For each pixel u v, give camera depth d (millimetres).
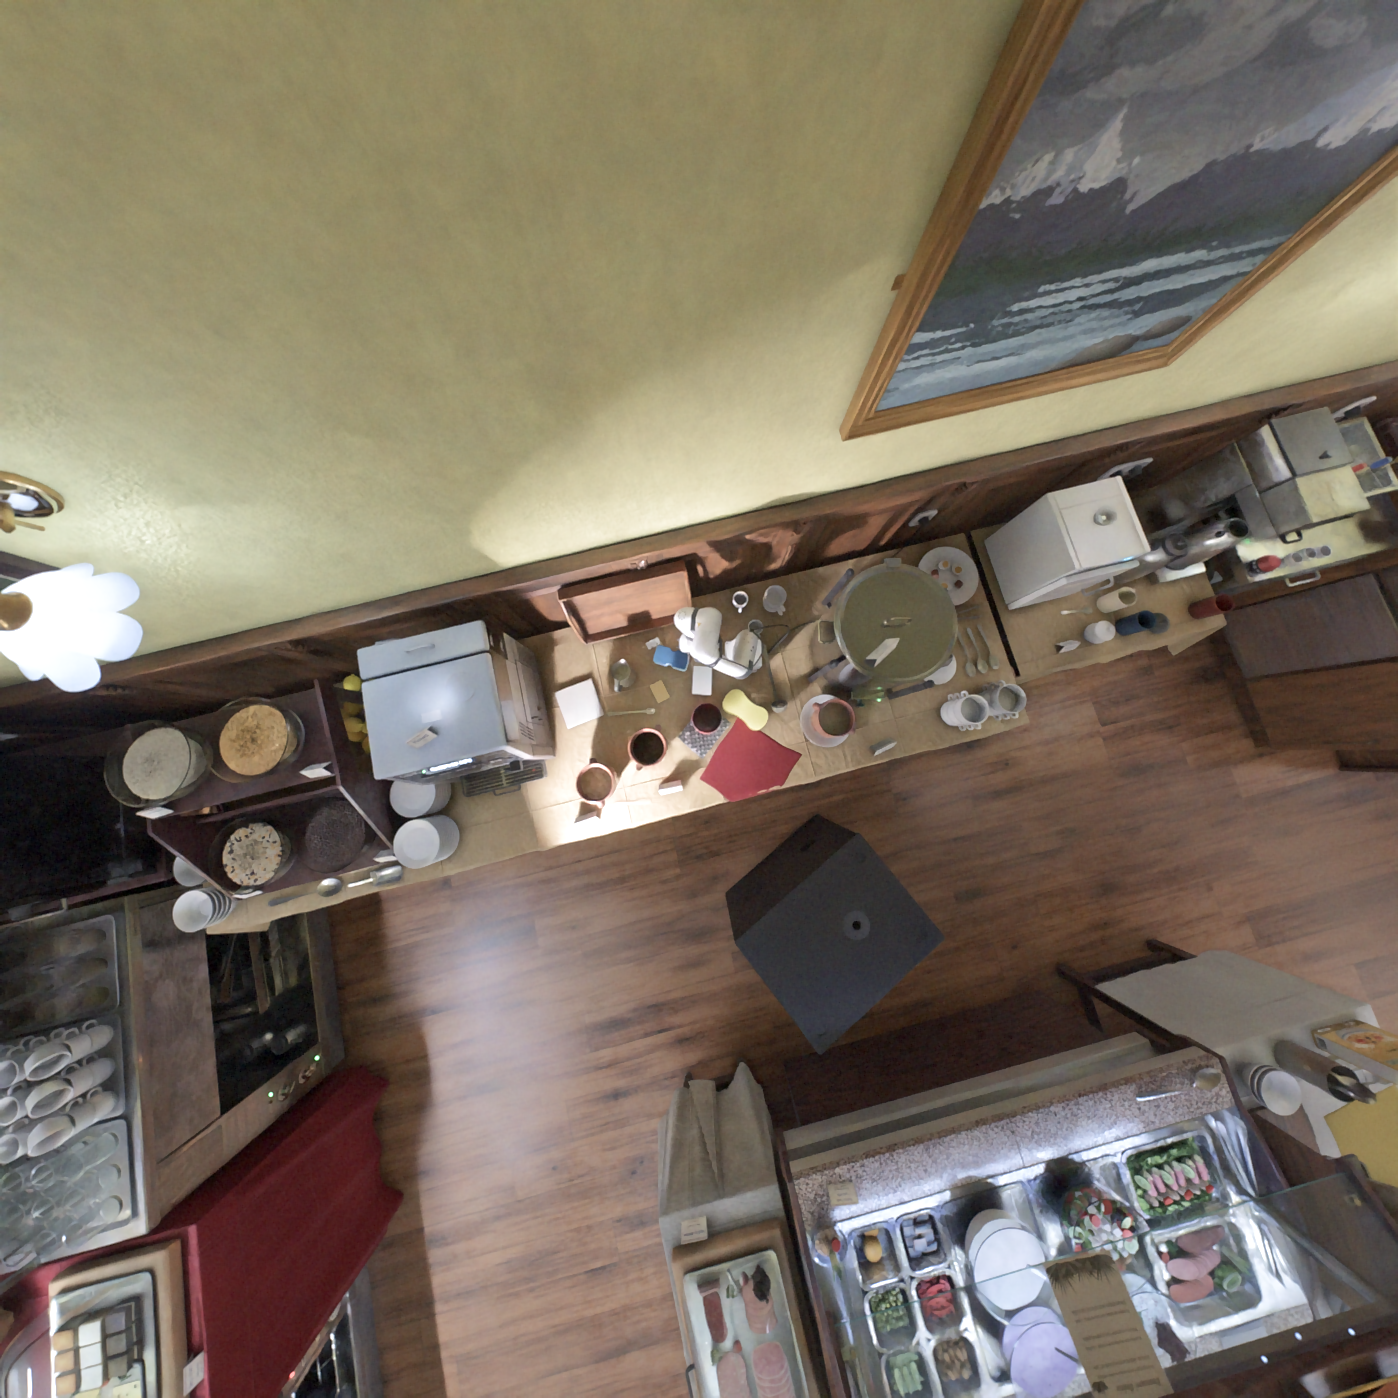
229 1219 1559
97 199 456
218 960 1924
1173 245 806
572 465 1001
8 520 721
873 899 1772
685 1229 1484
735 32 452
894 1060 2022
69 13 358
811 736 1726
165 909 1687
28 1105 1323
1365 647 1976
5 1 348
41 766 1346
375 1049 2281
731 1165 1619
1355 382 1452
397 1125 2233
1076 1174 1469
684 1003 2311
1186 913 2372
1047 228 716
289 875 1602
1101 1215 1367
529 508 1111
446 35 412
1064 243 749
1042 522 1549
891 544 1901
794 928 1757
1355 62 597
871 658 1387
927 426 1187
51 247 481
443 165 493
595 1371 2092
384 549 1128
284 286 563
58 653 726
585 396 832
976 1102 1706
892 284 764
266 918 1651
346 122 447
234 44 390
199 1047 1689
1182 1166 1465
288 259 538
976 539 1855
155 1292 1411
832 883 1780
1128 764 2479
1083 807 2447
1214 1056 1514
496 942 2352
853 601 1447
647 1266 2150
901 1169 1459
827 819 2237
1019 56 497
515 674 1499
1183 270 867
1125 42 520
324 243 532
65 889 1335
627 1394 2079
